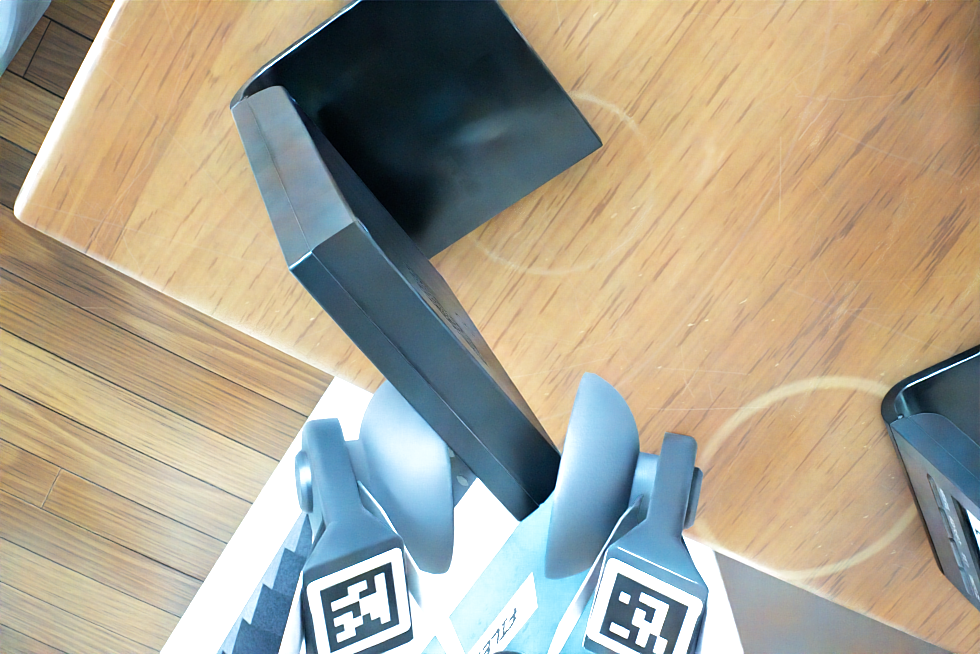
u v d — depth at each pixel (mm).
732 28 353
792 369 405
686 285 388
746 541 435
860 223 385
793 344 401
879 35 358
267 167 280
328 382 1266
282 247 241
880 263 391
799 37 356
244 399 1266
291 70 341
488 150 357
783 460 421
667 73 357
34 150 1126
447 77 347
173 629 1392
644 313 391
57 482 1290
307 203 252
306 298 378
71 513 1309
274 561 1303
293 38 342
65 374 1233
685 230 380
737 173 373
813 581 447
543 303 386
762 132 368
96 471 1288
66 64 1094
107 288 1197
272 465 1304
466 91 349
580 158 361
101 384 1243
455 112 351
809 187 377
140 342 1226
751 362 403
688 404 407
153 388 1250
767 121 367
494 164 359
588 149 360
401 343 244
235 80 346
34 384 1235
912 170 378
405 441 254
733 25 353
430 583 885
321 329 383
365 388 394
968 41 361
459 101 350
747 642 550
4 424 1252
